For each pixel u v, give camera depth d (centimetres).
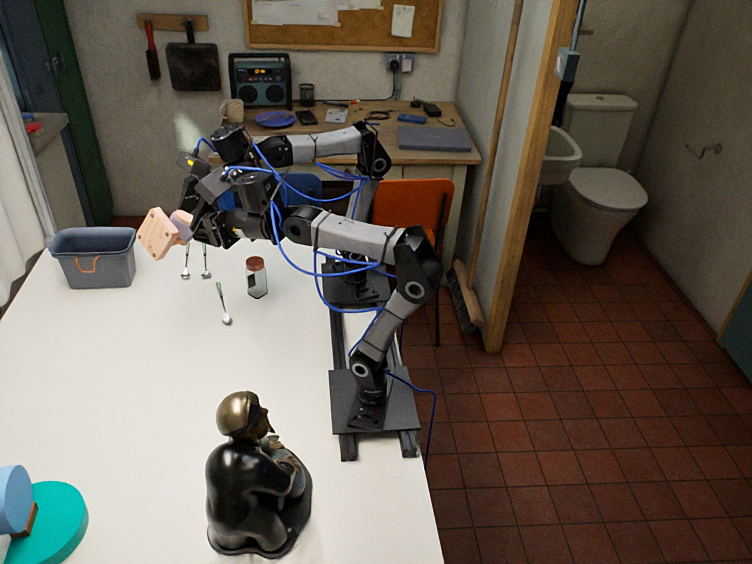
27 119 239.2
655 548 196.5
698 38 300.3
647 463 224.3
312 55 309.1
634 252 345.6
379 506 115.2
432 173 272.6
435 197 230.4
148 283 170.3
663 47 319.1
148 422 129.6
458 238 325.0
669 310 301.9
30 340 149.2
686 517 206.3
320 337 154.4
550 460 223.7
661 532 201.3
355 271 106.2
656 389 256.1
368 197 151.2
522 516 204.2
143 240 130.2
